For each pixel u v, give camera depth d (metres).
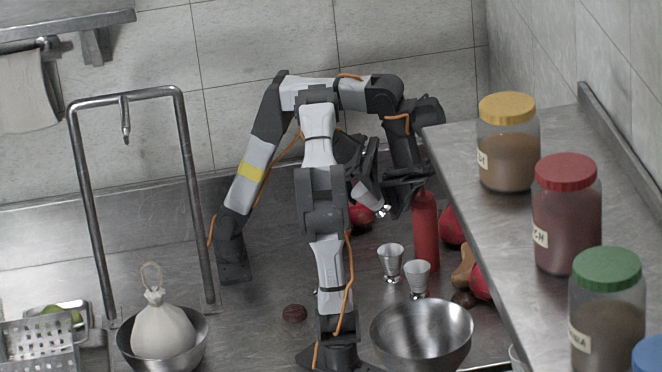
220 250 3.395
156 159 3.451
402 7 3.368
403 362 2.343
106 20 2.994
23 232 3.453
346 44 3.389
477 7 3.394
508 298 2.180
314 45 3.379
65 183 3.445
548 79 2.924
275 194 3.502
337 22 3.362
